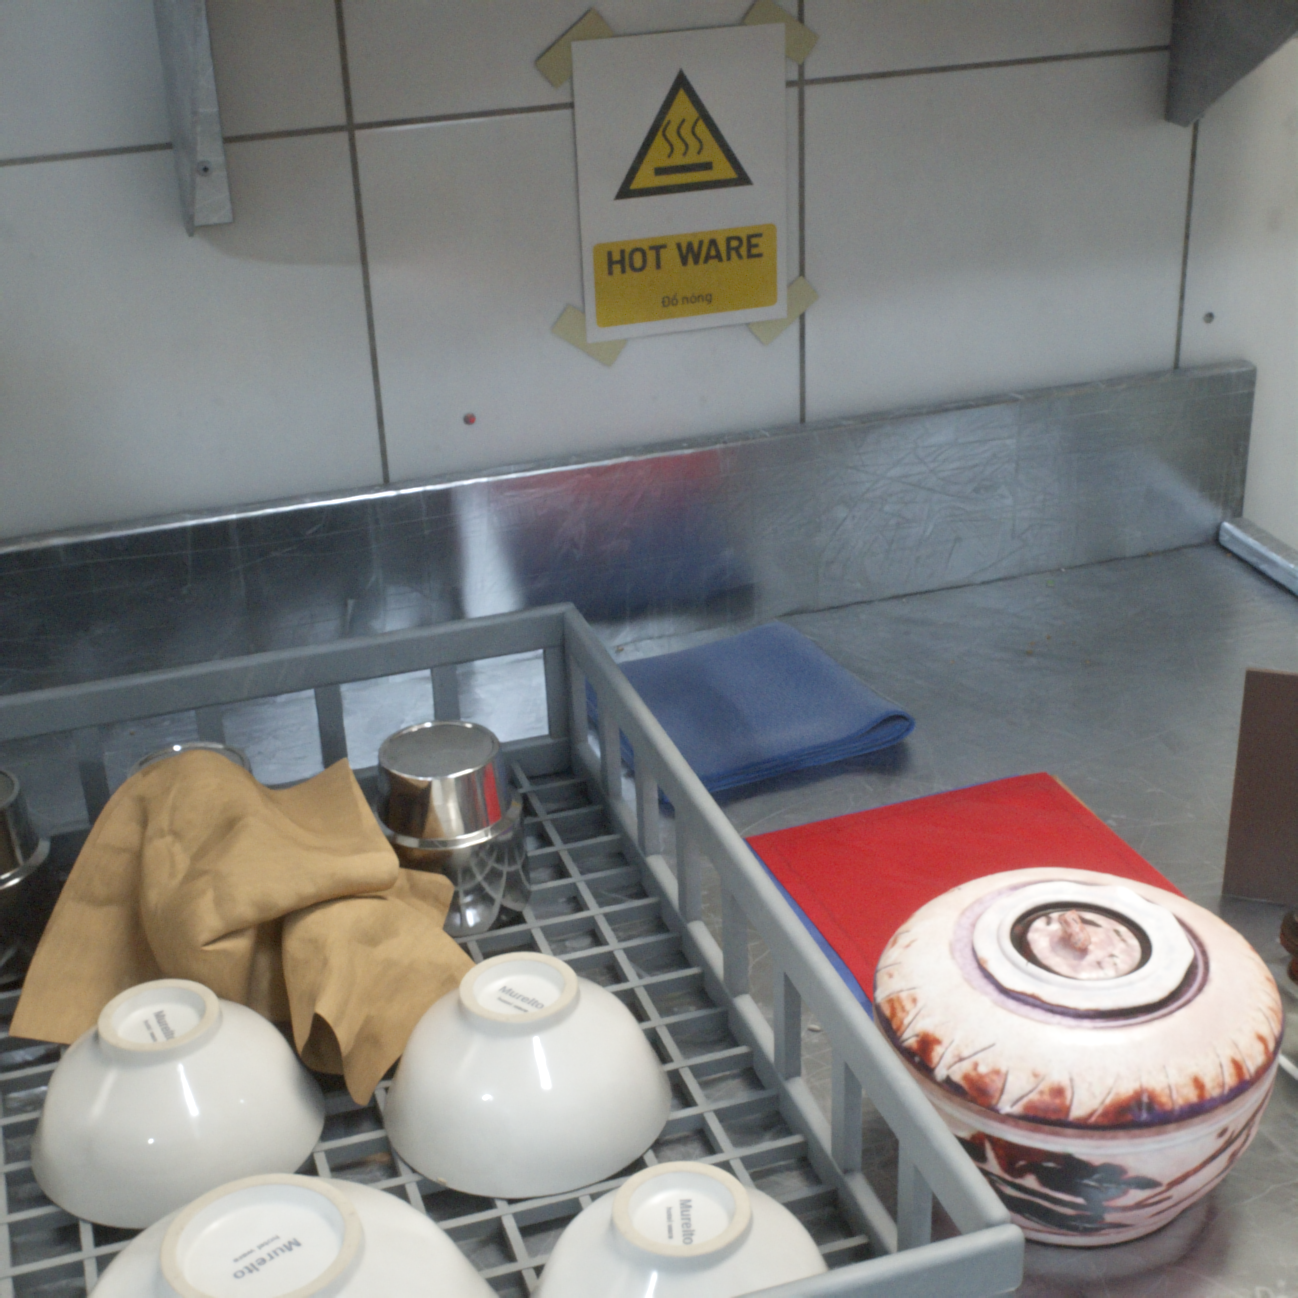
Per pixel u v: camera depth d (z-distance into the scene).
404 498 1.130
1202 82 1.145
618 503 1.171
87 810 0.997
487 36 1.052
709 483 1.183
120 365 1.067
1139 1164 0.694
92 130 1.013
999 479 1.243
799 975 0.758
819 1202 0.758
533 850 1.004
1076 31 1.150
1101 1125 0.686
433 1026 0.788
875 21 1.112
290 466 1.119
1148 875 0.953
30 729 0.969
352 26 1.029
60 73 0.997
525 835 0.935
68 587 1.093
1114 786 1.039
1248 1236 0.744
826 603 1.243
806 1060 0.847
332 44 1.030
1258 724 0.902
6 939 0.889
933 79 1.136
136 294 1.054
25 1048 0.866
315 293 1.082
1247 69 1.101
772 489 1.198
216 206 1.044
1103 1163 0.694
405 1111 0.781
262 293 1.073
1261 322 1.271
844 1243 0.731
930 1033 0.718
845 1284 0.599
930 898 0.942
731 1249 0.655
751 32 1.092
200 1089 0.758
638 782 0.944
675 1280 0.650
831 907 0.938
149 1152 0.747
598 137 1.091
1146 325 1.246
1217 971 0.730
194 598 1.117
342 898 0.867
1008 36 1.139
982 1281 0.615
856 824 1.003
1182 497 1.290
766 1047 0.822
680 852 0.894
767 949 0.921
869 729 1.085
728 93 1.102
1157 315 1.246
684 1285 0.649
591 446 1.168
